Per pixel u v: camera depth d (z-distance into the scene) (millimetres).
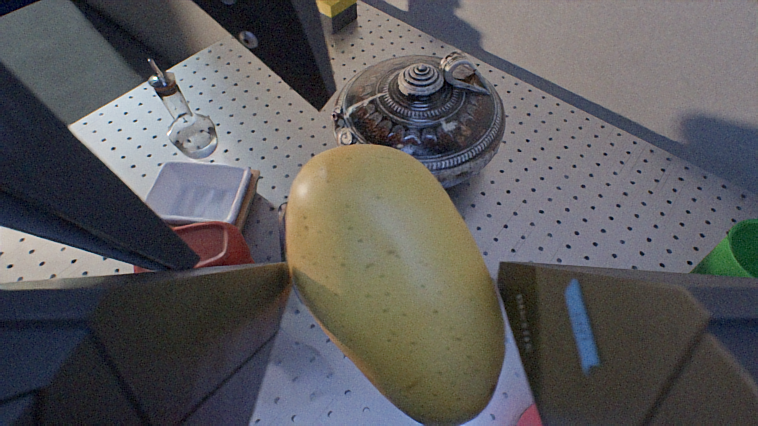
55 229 97
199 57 691
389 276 119
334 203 126
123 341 55
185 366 71
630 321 63
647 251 504
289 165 568
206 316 79
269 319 119
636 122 641
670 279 62
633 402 62
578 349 81
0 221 91
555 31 629
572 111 638
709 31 504
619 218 529
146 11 1739
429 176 136
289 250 141
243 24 136
